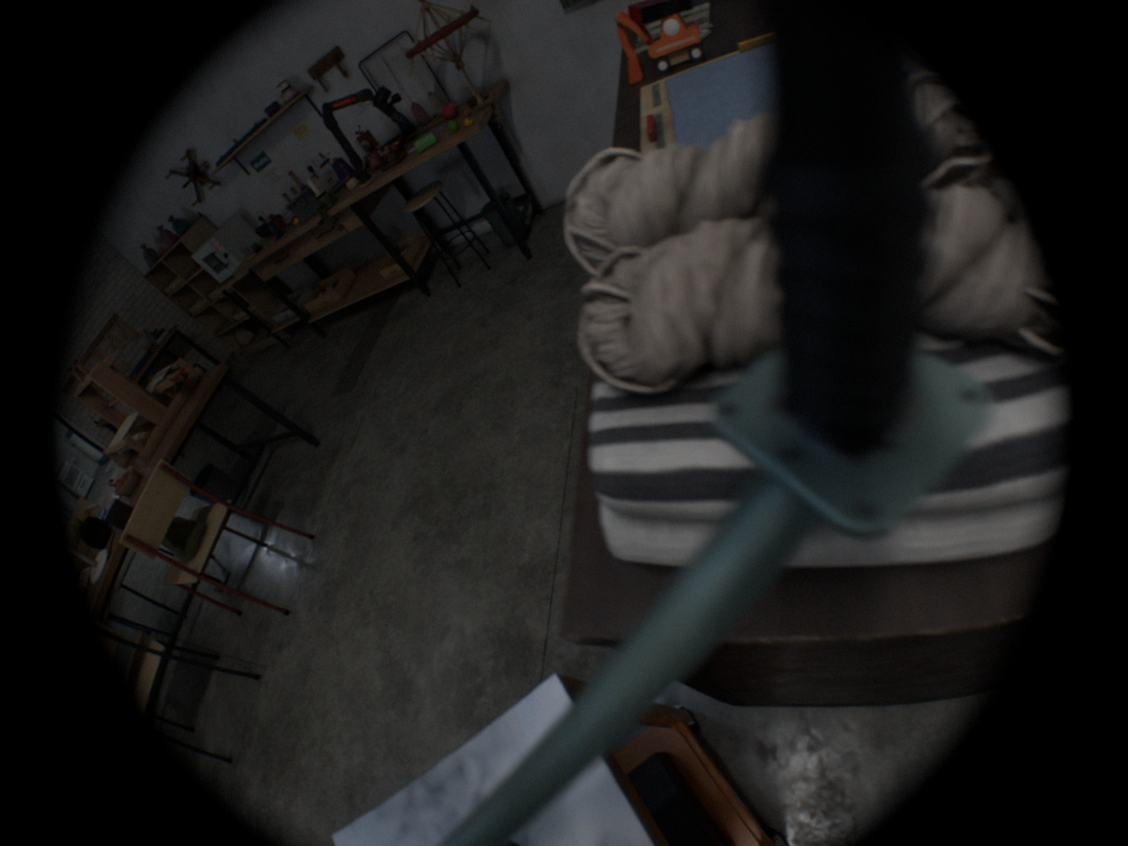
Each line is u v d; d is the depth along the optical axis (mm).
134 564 3170
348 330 3561
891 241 69
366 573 1923
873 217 66
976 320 191
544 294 2543
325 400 3042
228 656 2027
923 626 237
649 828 409
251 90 2600
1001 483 184
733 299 230
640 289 254
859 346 87
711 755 1034
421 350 2814
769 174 73
